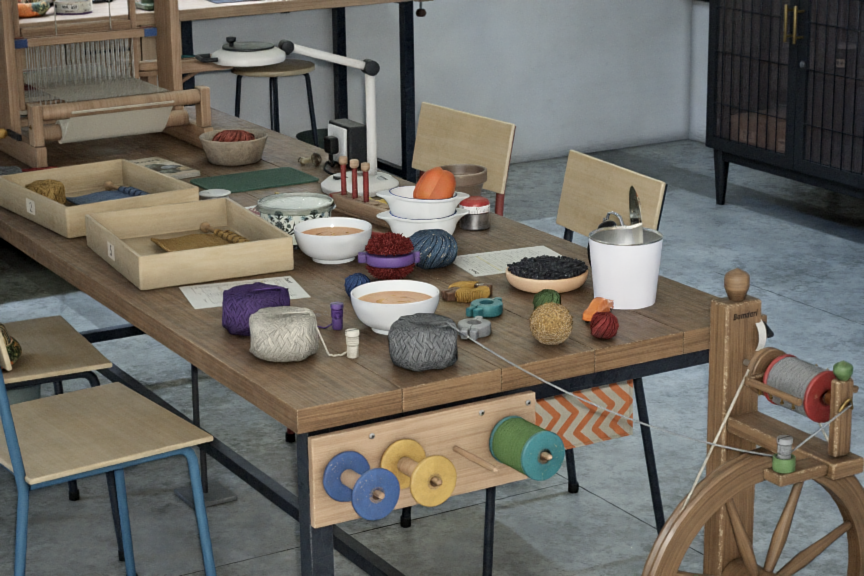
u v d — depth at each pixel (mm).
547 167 7856
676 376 5253
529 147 7965
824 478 2986
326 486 2854
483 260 3626
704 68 8210
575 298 3374
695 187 7468
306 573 2966
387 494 2802
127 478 4576
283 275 3547
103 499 4450
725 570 3018
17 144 4556
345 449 2870
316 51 4102
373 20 7450
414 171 6992
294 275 3546
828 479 2991
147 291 3455
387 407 2910
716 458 2982
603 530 4235
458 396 2973
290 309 3088
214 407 5059
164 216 3826
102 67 4801
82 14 6161
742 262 6388
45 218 3910
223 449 4306
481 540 4191
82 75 4834
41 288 6198
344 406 2870
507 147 4516
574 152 4195
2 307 5993
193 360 3162
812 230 6790
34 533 4263
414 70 7597
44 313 5923
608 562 4070
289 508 4001
